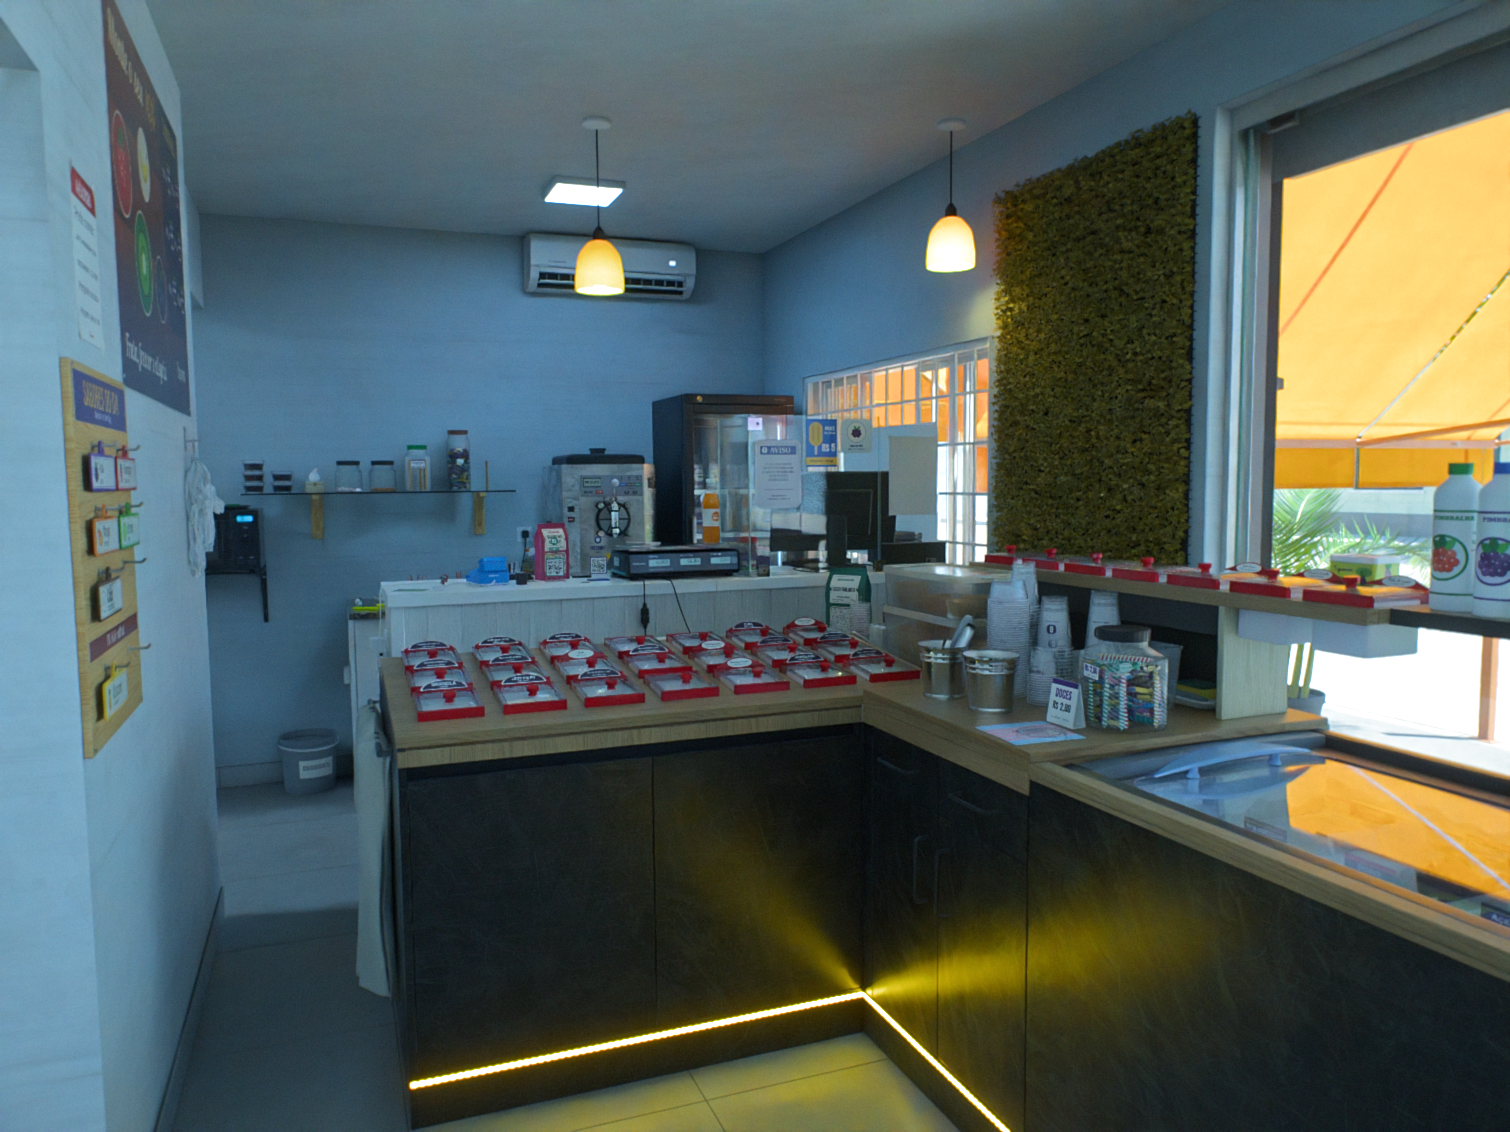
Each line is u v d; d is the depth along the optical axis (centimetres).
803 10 286.3
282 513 515.5
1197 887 168.9
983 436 456.7
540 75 330.3
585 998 253.3
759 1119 243.8
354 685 480.0
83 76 199.4
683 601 375.3
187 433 324.4
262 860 414.8
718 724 260.3
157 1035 233.7
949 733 235.7
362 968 276.9
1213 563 302.5
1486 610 186.2
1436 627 192.0
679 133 386.9
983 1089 228.8
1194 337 301.1
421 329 532.1
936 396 433.8
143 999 219.8
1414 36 243.8
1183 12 289.9
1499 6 226.1
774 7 284.3
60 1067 179.2
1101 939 191.0
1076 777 197.3
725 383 591.6
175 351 302.7
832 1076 261.0
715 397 525.0
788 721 267.0
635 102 354.7
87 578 178.8
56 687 174.9
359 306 521.1
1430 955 132.9
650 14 287.8
